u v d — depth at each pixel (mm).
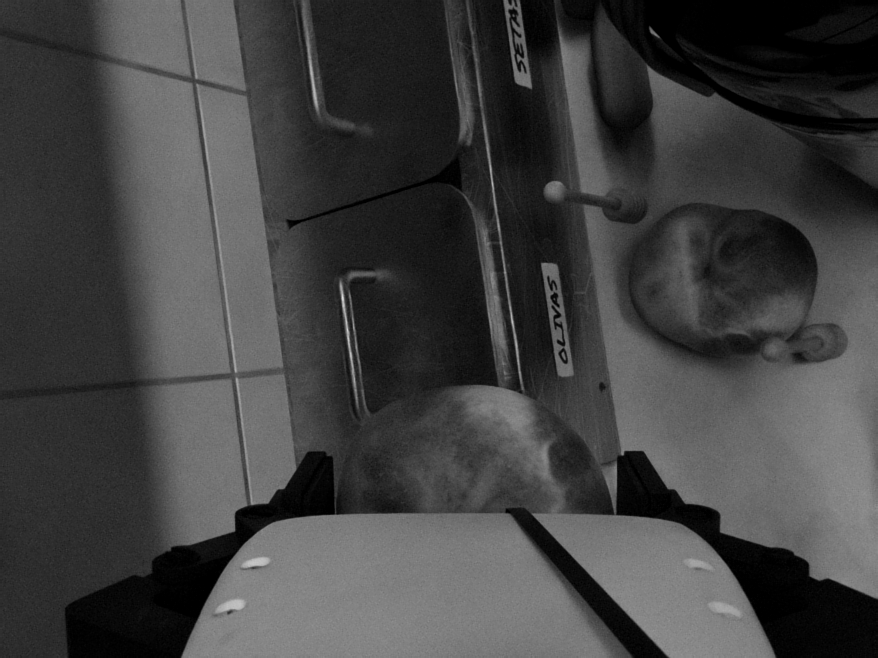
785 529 536
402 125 543
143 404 558
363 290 565
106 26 579
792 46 223
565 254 572
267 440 632
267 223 622
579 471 251
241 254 639
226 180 638
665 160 571
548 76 588
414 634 139
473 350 519
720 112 550
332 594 155
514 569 162
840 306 515
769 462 540
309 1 547
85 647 188
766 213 490
